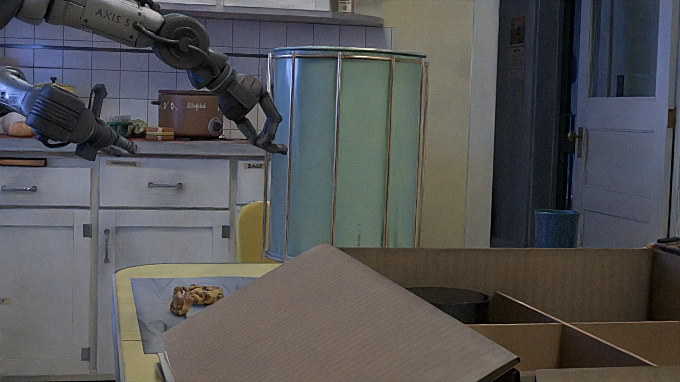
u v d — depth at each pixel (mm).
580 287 789
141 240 3565
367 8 4296
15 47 4009
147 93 4131
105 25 1163
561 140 6847
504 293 776
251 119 4228
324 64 1330
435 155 4416
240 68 4204
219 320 675
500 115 7437
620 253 795
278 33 4226
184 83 4160
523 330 652
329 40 4274
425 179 4414
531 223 6897
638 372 408
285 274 703
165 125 3830
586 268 789
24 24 4011
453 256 766
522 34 7061
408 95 1364
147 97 4133
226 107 1236
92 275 3550
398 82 1348
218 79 1218
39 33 4026
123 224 3541
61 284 3518
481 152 4439
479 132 4431
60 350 3533
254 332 610
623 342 668
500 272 774
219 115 3870
